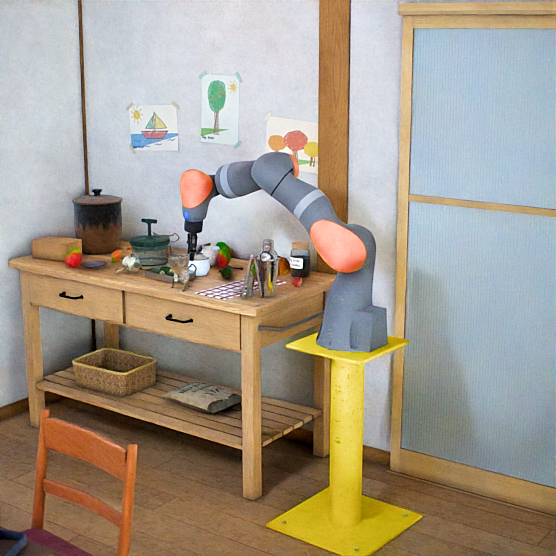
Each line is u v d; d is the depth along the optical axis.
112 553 3.611
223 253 4.403
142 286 4.121
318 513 3.899
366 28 4.001
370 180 4.132
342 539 3.695
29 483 4.178
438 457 4.167
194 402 4.358
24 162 4.769
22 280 4.621
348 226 3.530
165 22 4.610
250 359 3.892
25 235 4.839
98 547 3.654
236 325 3.895
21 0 4.610
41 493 2.818
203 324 3.996
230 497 4.063
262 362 4.669
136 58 4.759
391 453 4.292
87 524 3.828
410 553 3.615
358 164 4.150
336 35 4.075
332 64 4.114
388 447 4.343
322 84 4.162
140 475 4.264
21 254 4.834
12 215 4.754
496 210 3.788
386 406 4.307
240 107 4.451
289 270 4.367
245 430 3.982
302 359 4.526
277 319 4.009
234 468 4.338
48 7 4.750
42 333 5.020
